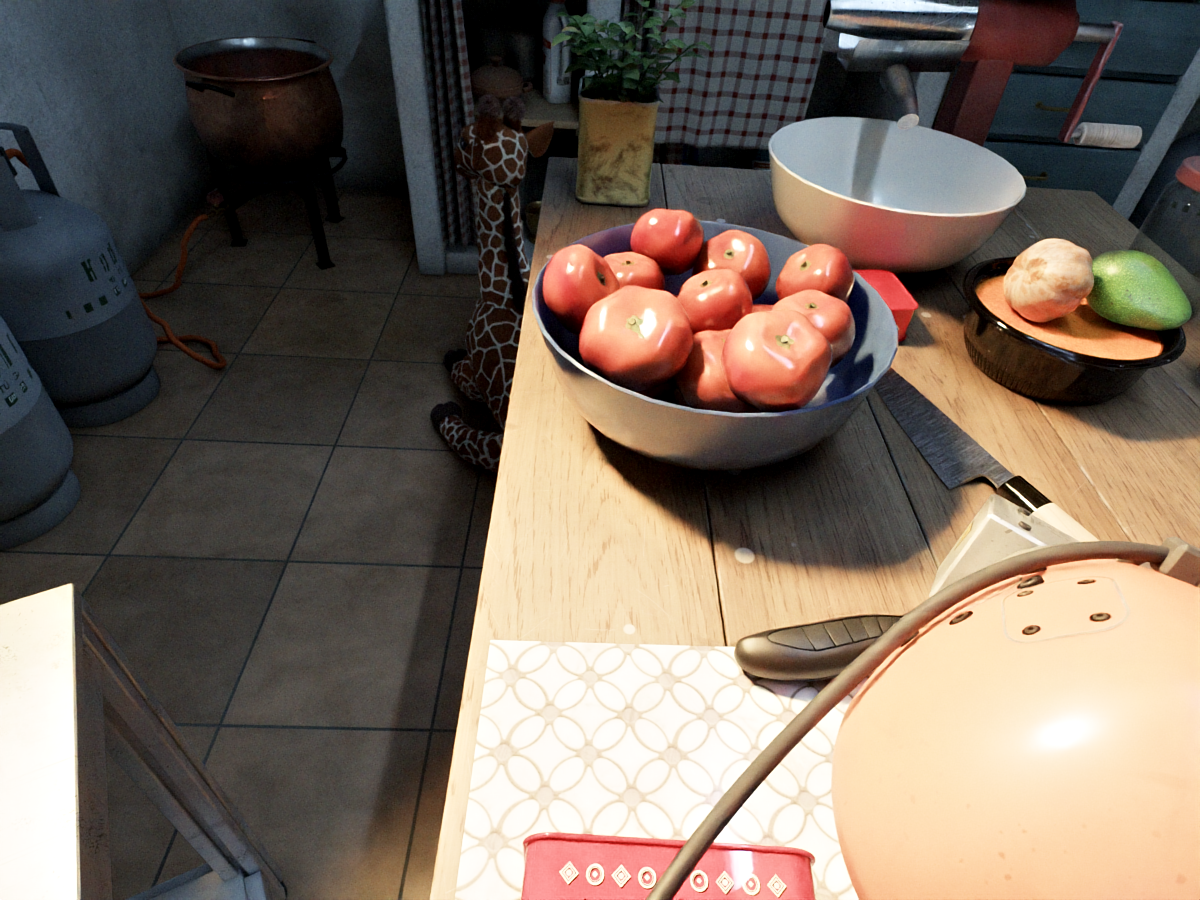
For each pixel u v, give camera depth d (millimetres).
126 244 2065
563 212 839
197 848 785
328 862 1014
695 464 478
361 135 2484
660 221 551
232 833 800
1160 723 136
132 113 2066
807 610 450
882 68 799
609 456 541
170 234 2276
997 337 618
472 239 2147
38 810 434
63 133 1801
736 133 1838
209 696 1179
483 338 1512
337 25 2259
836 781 182
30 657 505
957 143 817
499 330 1497
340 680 1215
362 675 1224
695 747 380
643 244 558
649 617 439
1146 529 523
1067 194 984
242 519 1455
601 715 389
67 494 1425
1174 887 127
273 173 2116
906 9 766
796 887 268
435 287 2151
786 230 844
